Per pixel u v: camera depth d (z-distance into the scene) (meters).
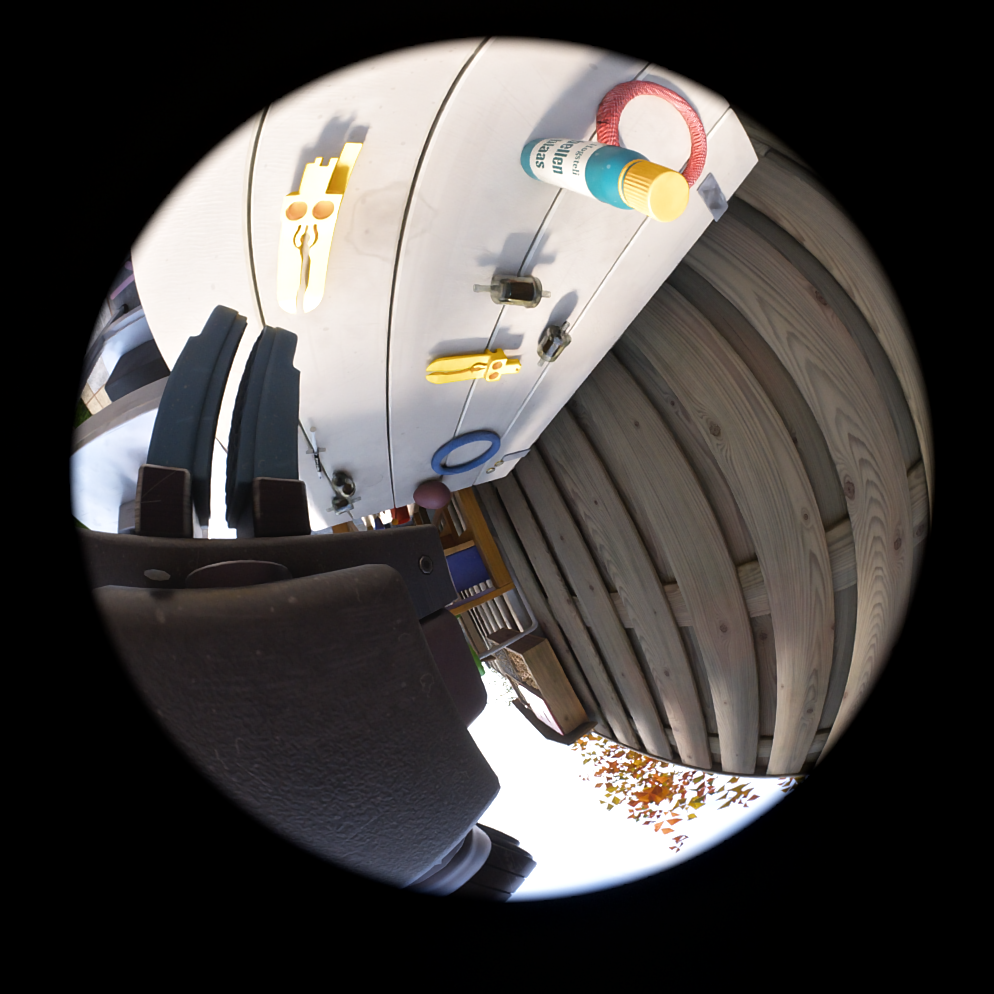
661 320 0.322
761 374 0.227
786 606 0.191
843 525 0.118
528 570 0.930
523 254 0.161
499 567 0.674
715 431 0.301
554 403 0.441
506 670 1.105
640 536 0.506
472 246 0.141
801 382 0.158
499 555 0.690
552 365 0.332
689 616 0.389
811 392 0.147
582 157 0.052
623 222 0.143
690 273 0.261
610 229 0.150
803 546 0.178
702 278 0.248
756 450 0.245
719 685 0.282
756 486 0.252
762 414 0.226
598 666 0.661
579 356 0.335
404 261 0.132
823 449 0.155
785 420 0.209
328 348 0.164
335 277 0.116
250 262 0.066
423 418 0.320
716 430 0.299
